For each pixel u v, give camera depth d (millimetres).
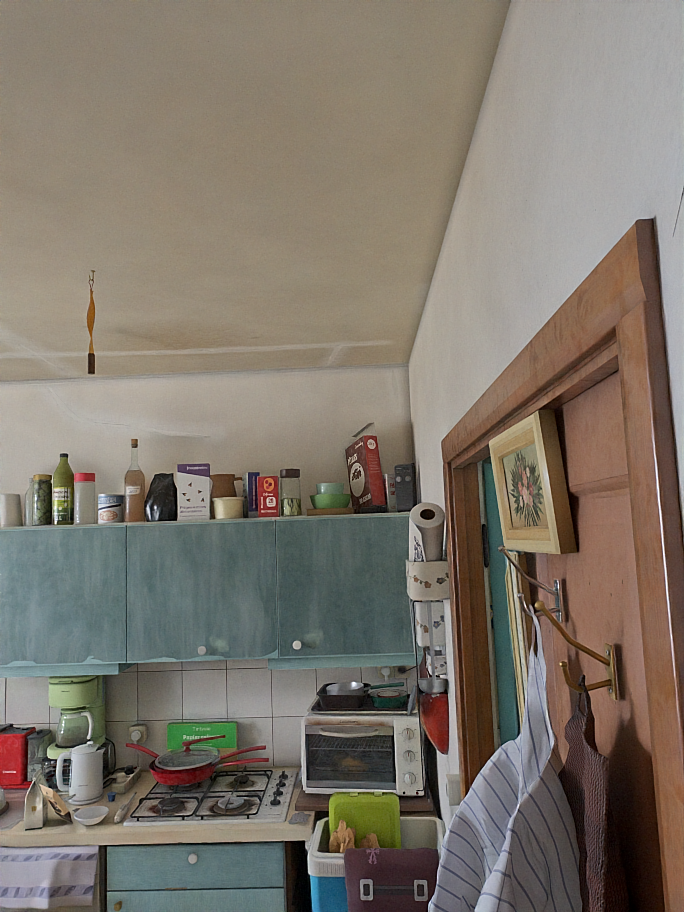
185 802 2574
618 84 616
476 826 973
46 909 2338
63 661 2680
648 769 702
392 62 1109
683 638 518
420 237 1777
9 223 1617
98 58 1075
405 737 2489
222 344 2697
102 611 2697
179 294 2128
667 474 533
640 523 570
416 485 2938
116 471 3114
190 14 992
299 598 2675
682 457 523
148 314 2306
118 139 1294
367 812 2049
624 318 586
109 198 1516
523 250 975
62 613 2701
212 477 2960
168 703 2982
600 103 661
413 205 1600
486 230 1231
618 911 724
